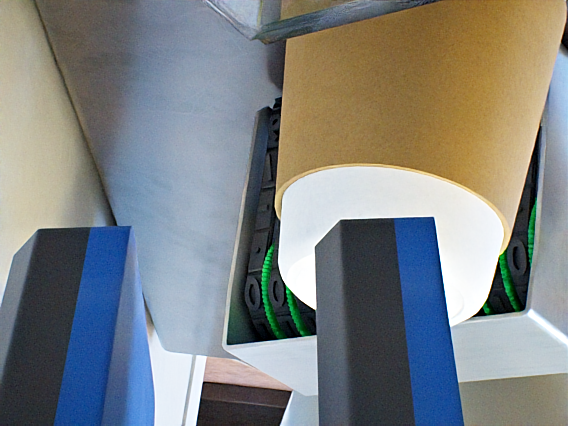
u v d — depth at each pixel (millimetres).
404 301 108
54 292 111
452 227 310
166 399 773
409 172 310
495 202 317
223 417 3467
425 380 101
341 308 108
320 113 321
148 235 593
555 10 340
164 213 572
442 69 317
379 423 98
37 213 495
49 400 101
